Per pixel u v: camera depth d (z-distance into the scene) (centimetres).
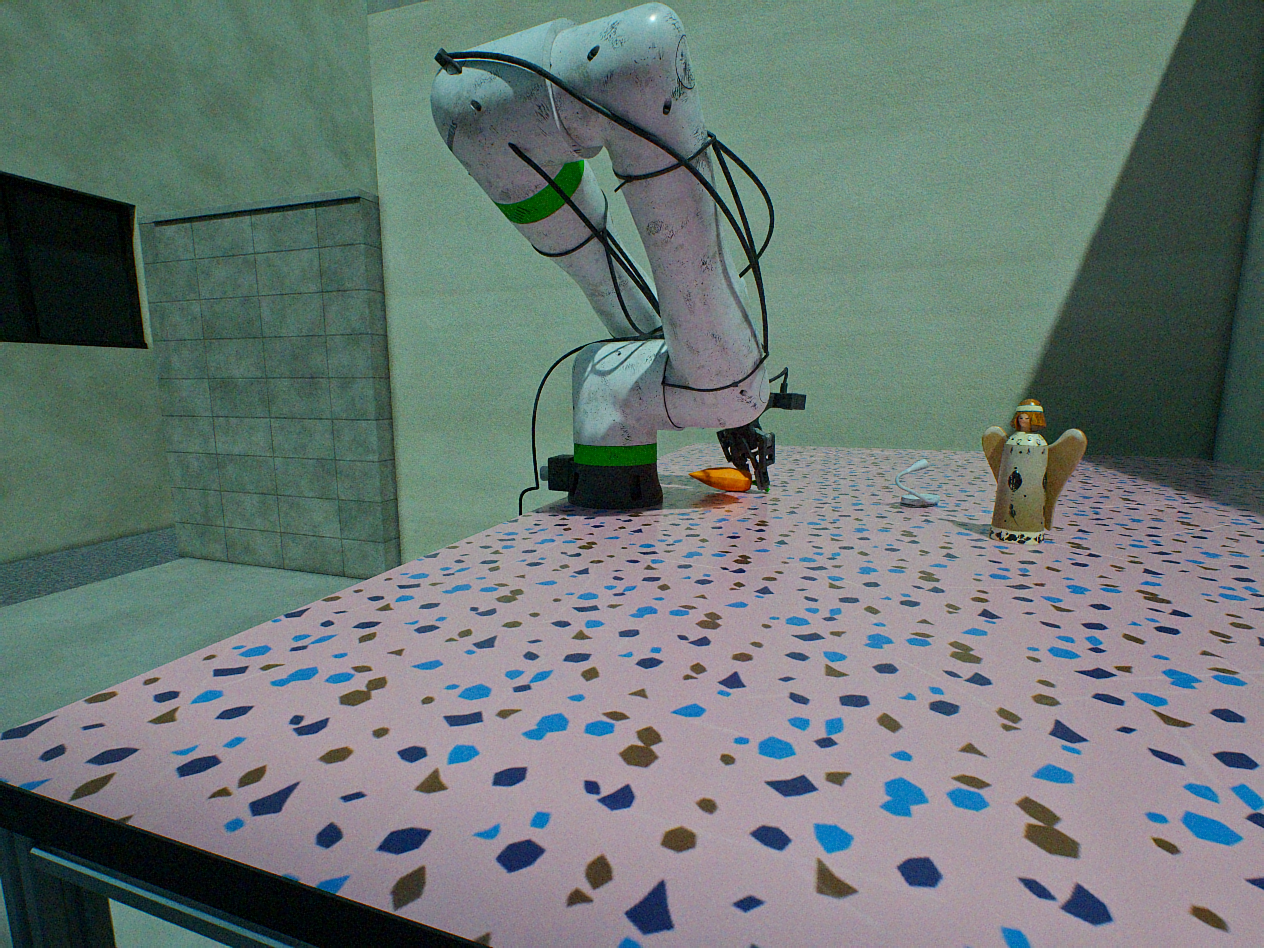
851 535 76.3
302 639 45.6
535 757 31.2
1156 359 199.3
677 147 59.9
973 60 203.0
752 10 222.0
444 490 296.7
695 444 189.7
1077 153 197.8
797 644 44.6
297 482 310.5
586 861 24.4
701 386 81.3
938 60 206.1
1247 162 184.9
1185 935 21.1
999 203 206.6
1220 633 46.4
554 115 59.4
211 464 328.3
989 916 21.8
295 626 48.0
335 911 23.0
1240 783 29.0
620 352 90.7
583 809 27.4
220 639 234.4
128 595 283.4
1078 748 31.8
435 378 288.8
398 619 49.4
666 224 65.6
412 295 286.1
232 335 309.8
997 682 38.9
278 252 292.5
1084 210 199.5
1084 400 207.3
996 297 211.0
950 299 215.6
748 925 21.5
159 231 315.1
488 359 278.2
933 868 24.0
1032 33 196.9
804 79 219.9
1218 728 33.7
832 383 232.3
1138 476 123.7
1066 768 30.2
